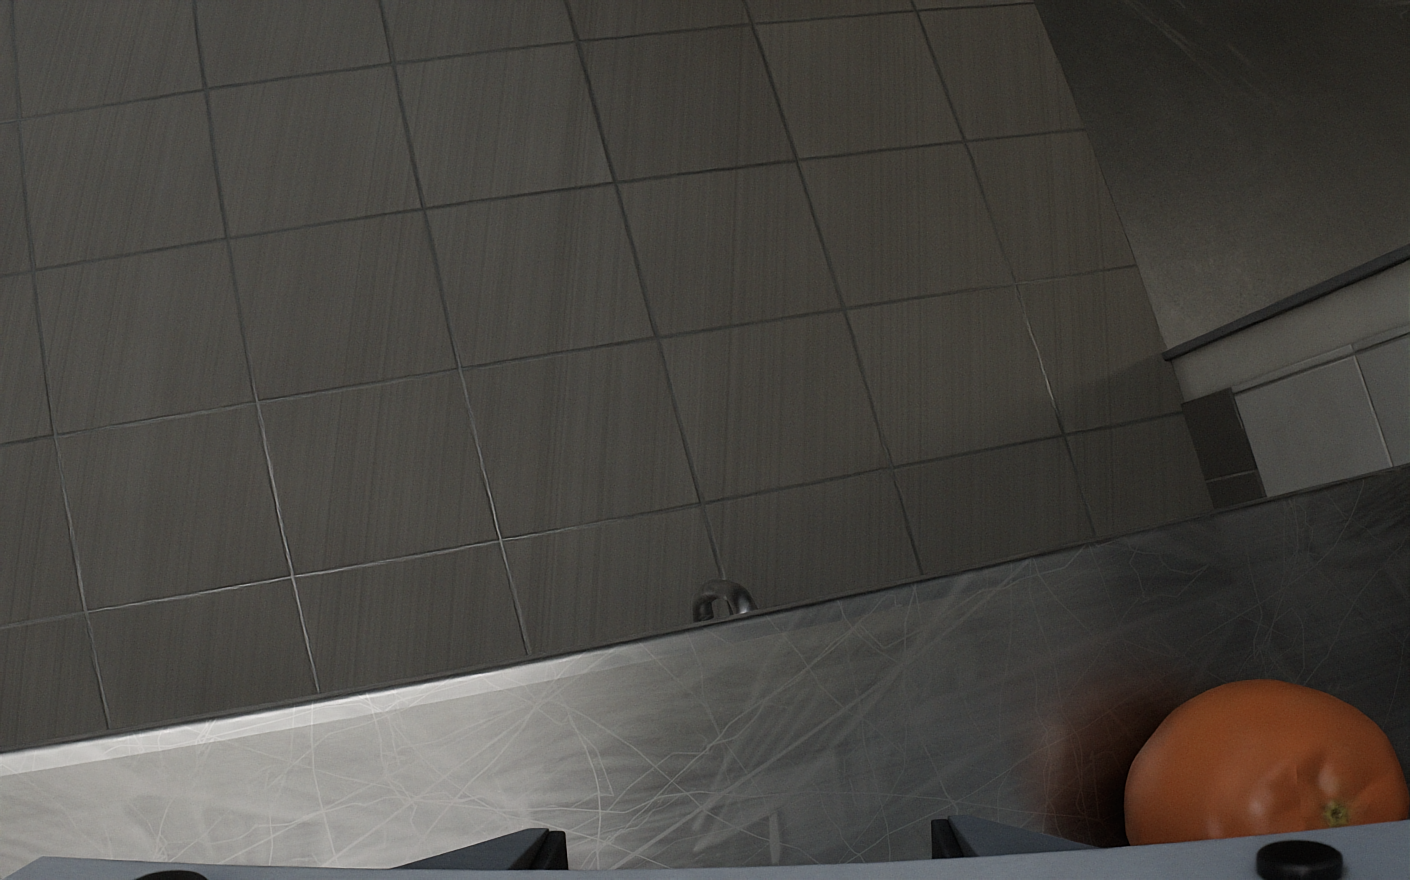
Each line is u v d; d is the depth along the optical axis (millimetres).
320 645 1142
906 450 1282
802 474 1258
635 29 1350
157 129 1235
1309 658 294
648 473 1233
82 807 241
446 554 1182
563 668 265
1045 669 282
